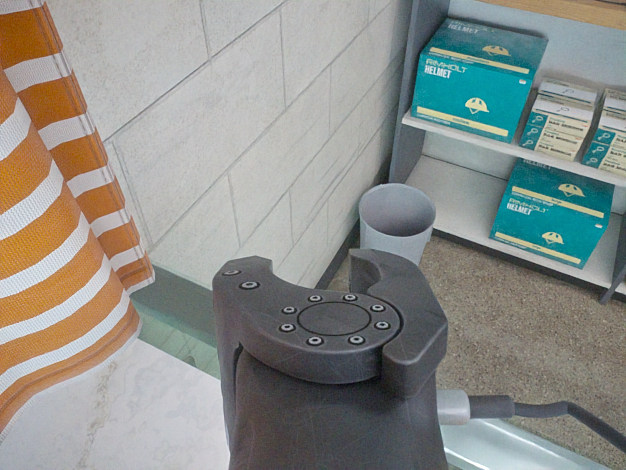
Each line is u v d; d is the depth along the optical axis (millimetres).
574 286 1745
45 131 219
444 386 1500
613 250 1723
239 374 162
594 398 1476
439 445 144
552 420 1432
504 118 1444
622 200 1798
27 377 246
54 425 452
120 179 663
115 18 569
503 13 1575
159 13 626
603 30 1480
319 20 1021
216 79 777
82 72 554
